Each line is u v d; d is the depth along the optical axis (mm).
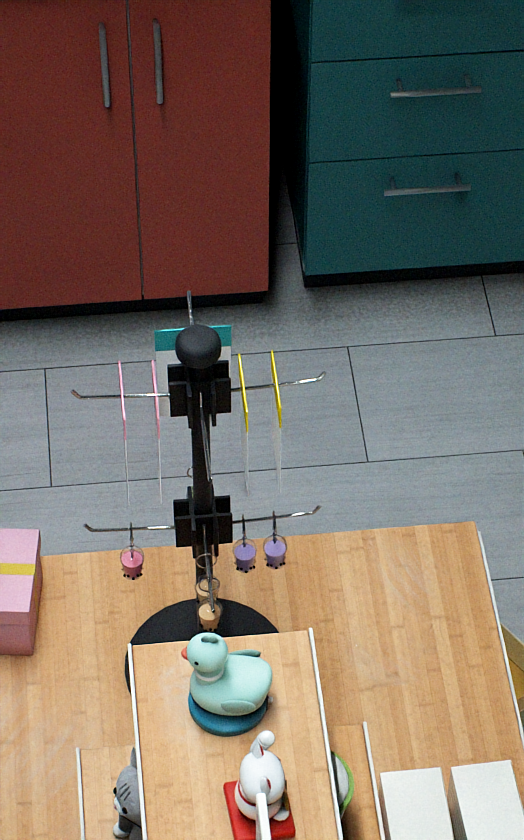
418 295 4448
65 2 3698
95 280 4214
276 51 4551
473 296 4451
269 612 2933
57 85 3834
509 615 3936
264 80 3884
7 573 2832
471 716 2836
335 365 4317
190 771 2301
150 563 2980
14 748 2783
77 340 4339
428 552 3007
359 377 4298
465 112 4050
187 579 2964
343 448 4178
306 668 2390
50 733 2799
